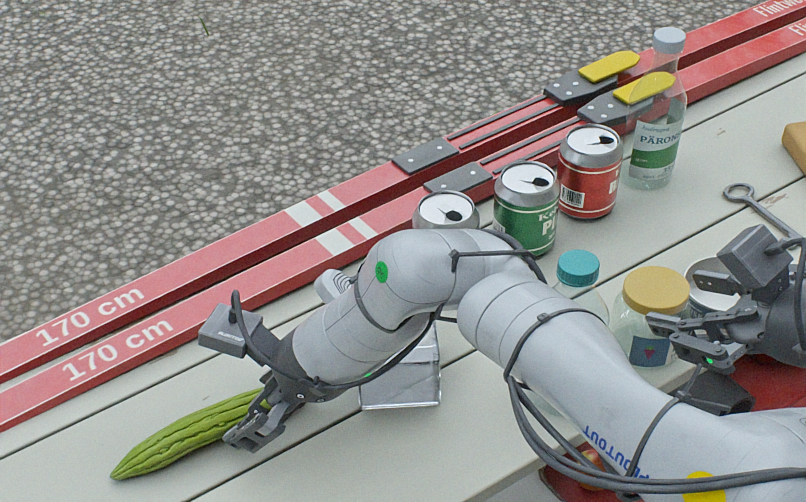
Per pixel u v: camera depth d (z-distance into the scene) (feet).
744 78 5.017
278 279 4.101
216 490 3.576
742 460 2.074
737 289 3.460
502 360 2.634
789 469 2.042
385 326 2.978
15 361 3.916
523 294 2.651
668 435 2.197
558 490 5.306
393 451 3.666
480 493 3.565
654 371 3.873
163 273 4.154
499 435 3.701
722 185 4.527
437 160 4.486
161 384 3.879
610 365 2.382
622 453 2.292
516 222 4.087
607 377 2.363
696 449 2.141
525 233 4.123
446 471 3.608
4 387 3.884
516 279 2.710
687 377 3.917
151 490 3.581
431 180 4.401
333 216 4.335
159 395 3.846
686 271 4.035
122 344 3.936
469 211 3.947
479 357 3.933
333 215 4.332
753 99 4.912
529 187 4.027
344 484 3.582
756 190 4.503
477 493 3.555
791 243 3.009
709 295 4.094
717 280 3.488
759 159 4.633
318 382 3.275
